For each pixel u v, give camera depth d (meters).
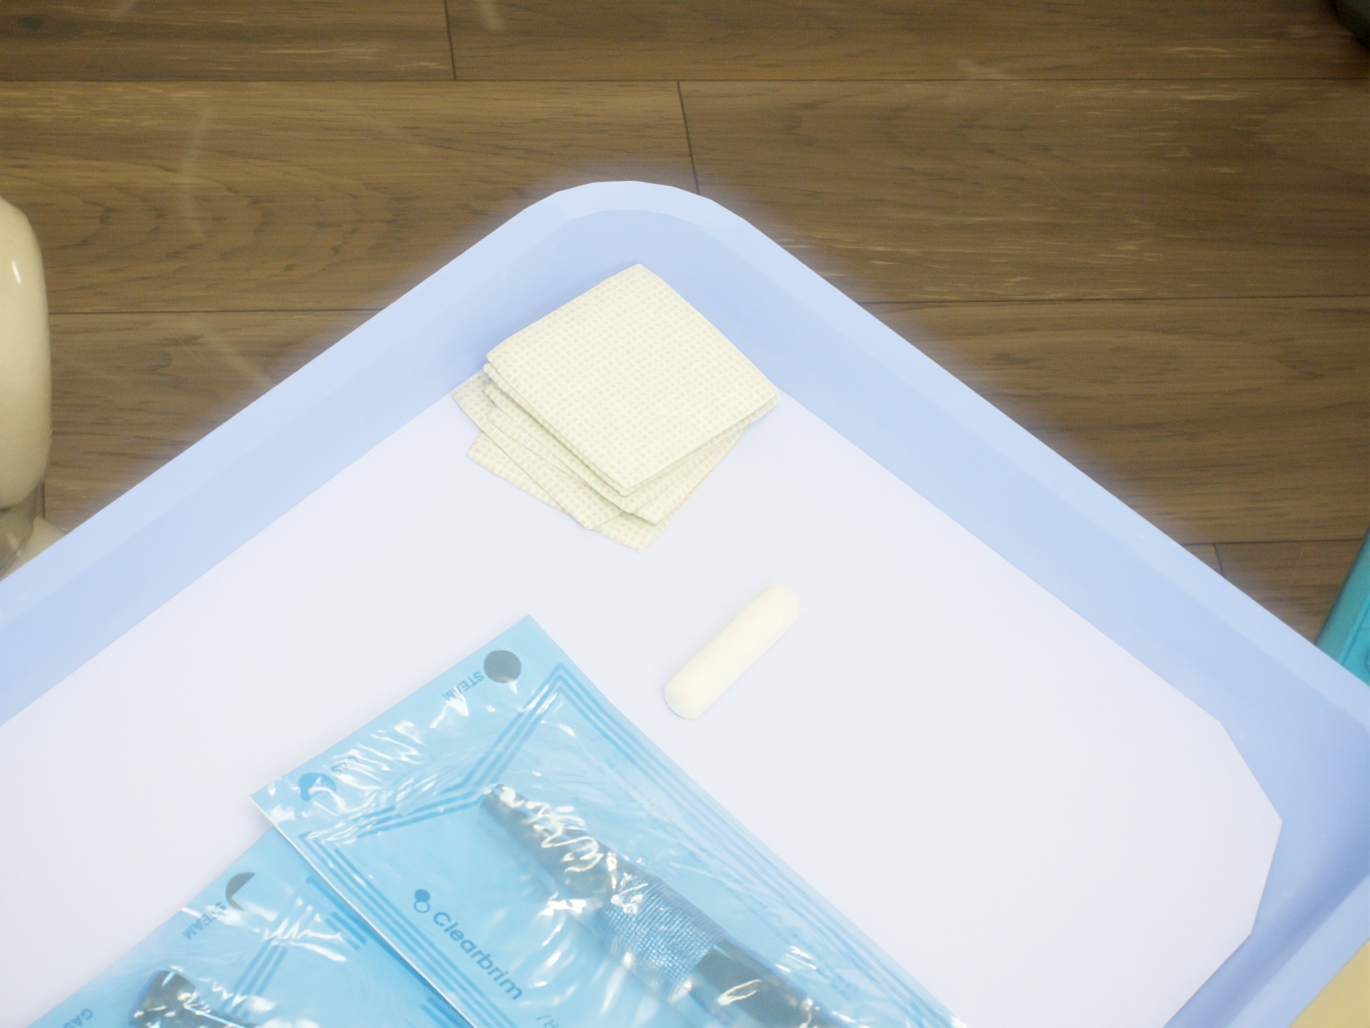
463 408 0.750
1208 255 2.007
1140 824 0.707
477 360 0.761
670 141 2.009
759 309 0.772
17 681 0.690
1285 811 0.716
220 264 1.904
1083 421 1.914
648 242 0.778
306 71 2.006
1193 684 0.730
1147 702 0.727
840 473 0.756
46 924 0.660
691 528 0.741
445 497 0.737
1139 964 0.686
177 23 2.016
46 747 0.685
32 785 0.679
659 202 0.776
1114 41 2.112
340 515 0.731
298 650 0.707
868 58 2.074
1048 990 0.679
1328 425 1.936
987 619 0.736
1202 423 1.924
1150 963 0.686
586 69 2.037
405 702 0.696
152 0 2.026
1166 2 2.140
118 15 2.014
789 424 0.763
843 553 0.742
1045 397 1.921
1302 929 0.690
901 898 0.688
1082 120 2.064
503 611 0.720
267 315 1.885
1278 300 1.992
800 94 2.047
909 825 0.700
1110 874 0.699
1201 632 0.727
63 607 0.692
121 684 0.696
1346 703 0.712
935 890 0.691
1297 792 0.718
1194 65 2.107
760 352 0.773
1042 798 0.708
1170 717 0.725
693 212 0.776
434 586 0.722
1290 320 1.983
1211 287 1.991
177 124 1.966
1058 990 0.680
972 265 1.978
